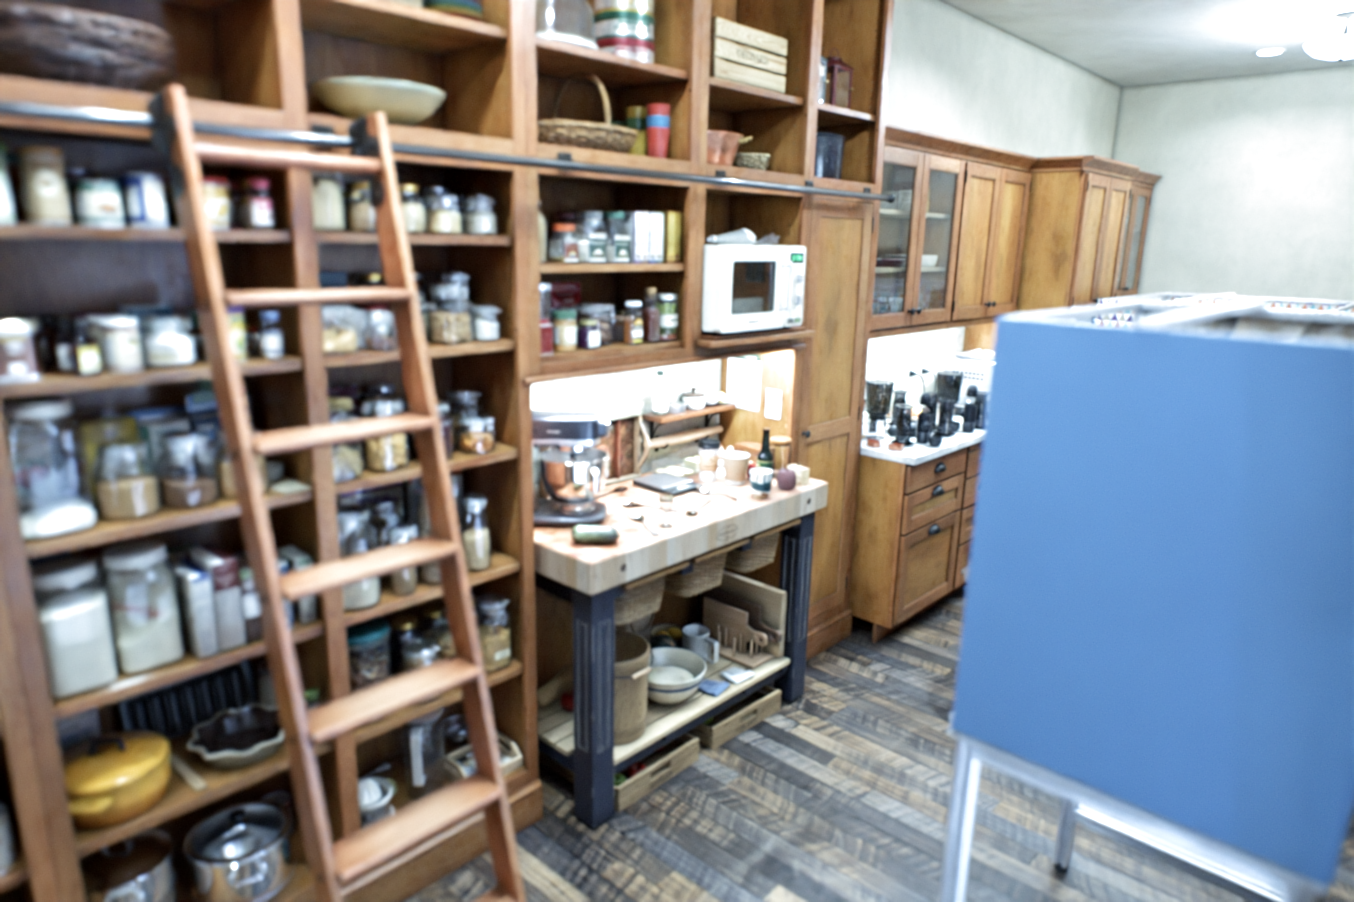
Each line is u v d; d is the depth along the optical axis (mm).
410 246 2466
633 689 2755
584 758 2645
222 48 1992
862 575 3974
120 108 1594
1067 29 4924
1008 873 2542
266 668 2273
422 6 2134
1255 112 6088
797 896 2434
